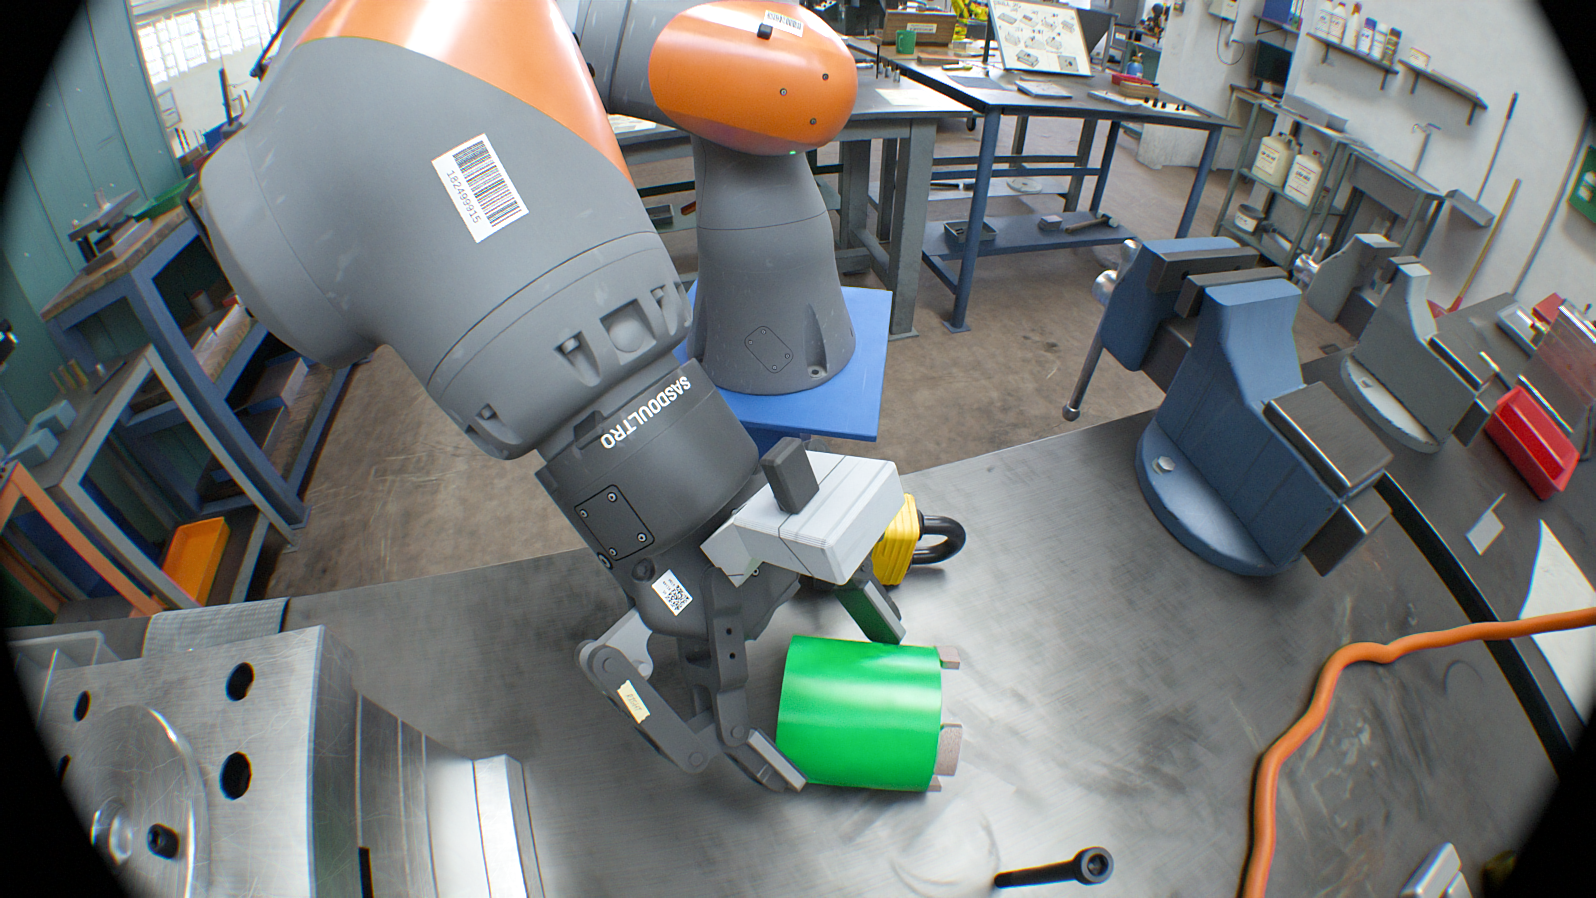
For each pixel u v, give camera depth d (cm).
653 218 224.7
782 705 22.3
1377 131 187.2
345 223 12.9
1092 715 27.4
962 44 216.4
